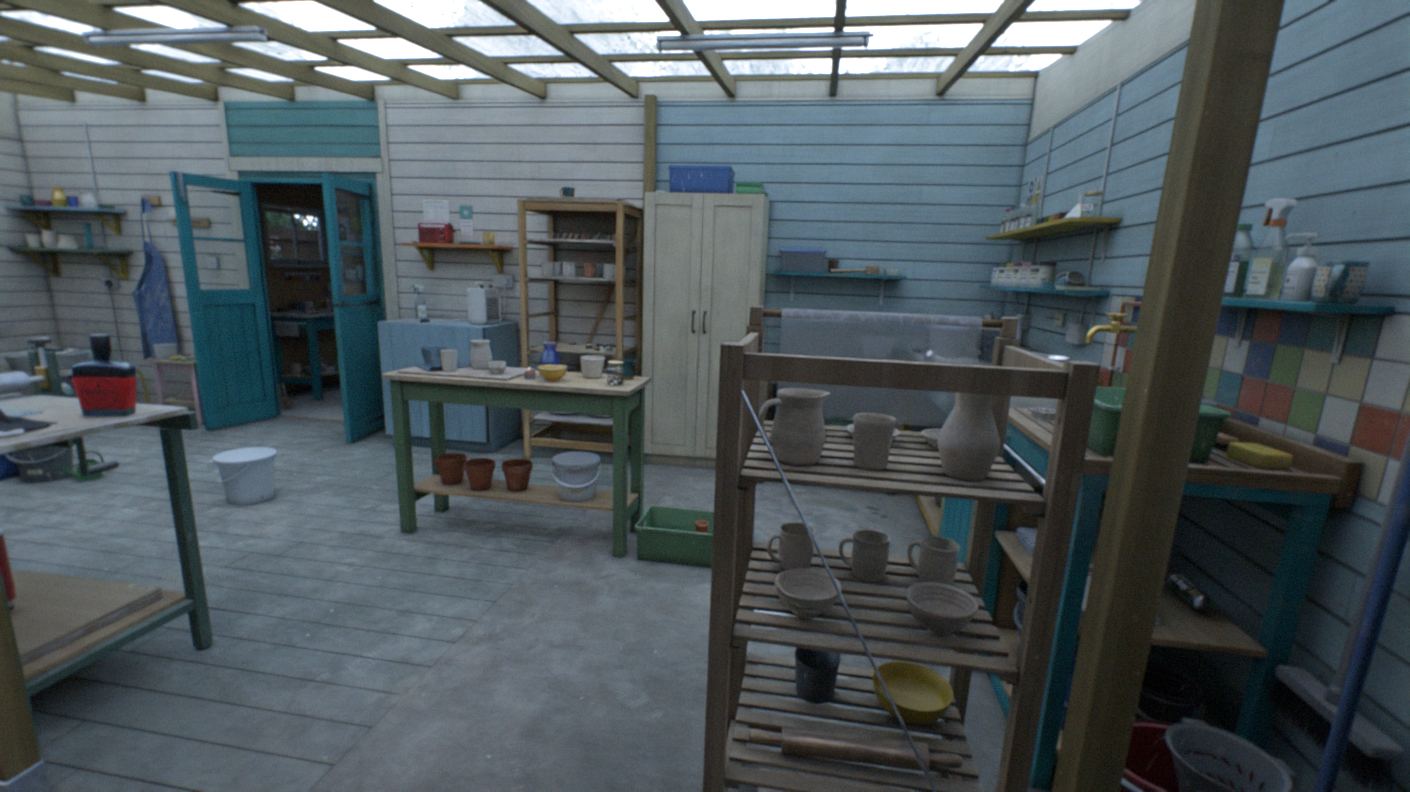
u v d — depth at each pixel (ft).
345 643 7.224
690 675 6.878
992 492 3.536
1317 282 4.619
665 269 13.279
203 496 11.441
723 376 3.547
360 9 8.518
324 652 7.045
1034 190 12.131
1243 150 2.634
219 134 15.792
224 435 15.355
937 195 13.283
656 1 7.600
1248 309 5.903
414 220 15.382
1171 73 7.535
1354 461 4.567
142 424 6.546
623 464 9.305
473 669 6.845
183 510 6.649
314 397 19.509
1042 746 5.416
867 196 13.520
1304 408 5.153
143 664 6.727
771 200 13.871
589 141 14.278
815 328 14.285
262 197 18.825
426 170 15.070
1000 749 5.955
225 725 5.899
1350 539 4.633
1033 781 5.497
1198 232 2.723
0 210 16.452
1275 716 5.222
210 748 5.618
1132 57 8.616
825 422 14.684
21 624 6.015
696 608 8.251
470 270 15.402
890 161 13.302
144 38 9.325
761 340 4.812
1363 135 4.779
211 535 9.868
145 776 5.293
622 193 14.392
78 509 10.668
